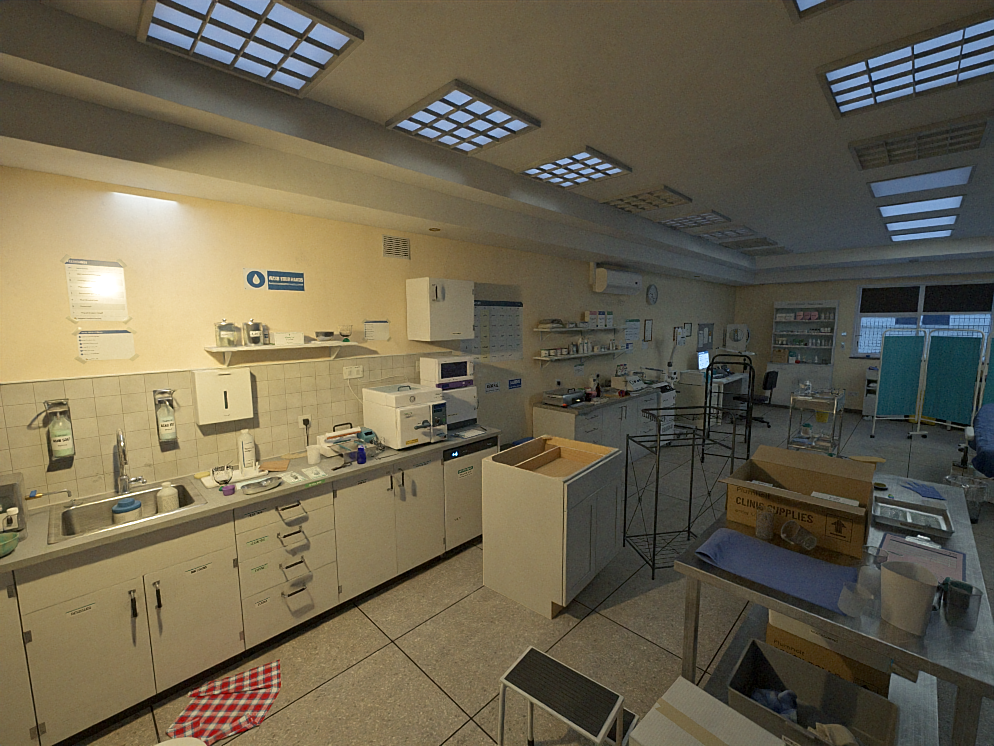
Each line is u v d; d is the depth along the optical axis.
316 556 2.426
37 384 1.996
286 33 1.572
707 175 3.251
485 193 3.006
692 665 1.590
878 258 6.536
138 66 1.645
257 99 1.937
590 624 2.502
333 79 1.928
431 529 3.007
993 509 3.969
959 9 1.507
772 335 8.612
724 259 6.504
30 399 1.984
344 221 2.967
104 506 2.103
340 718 1.919
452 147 2.629
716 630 2.449
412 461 2.843
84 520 2.054
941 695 2.022
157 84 1.689
